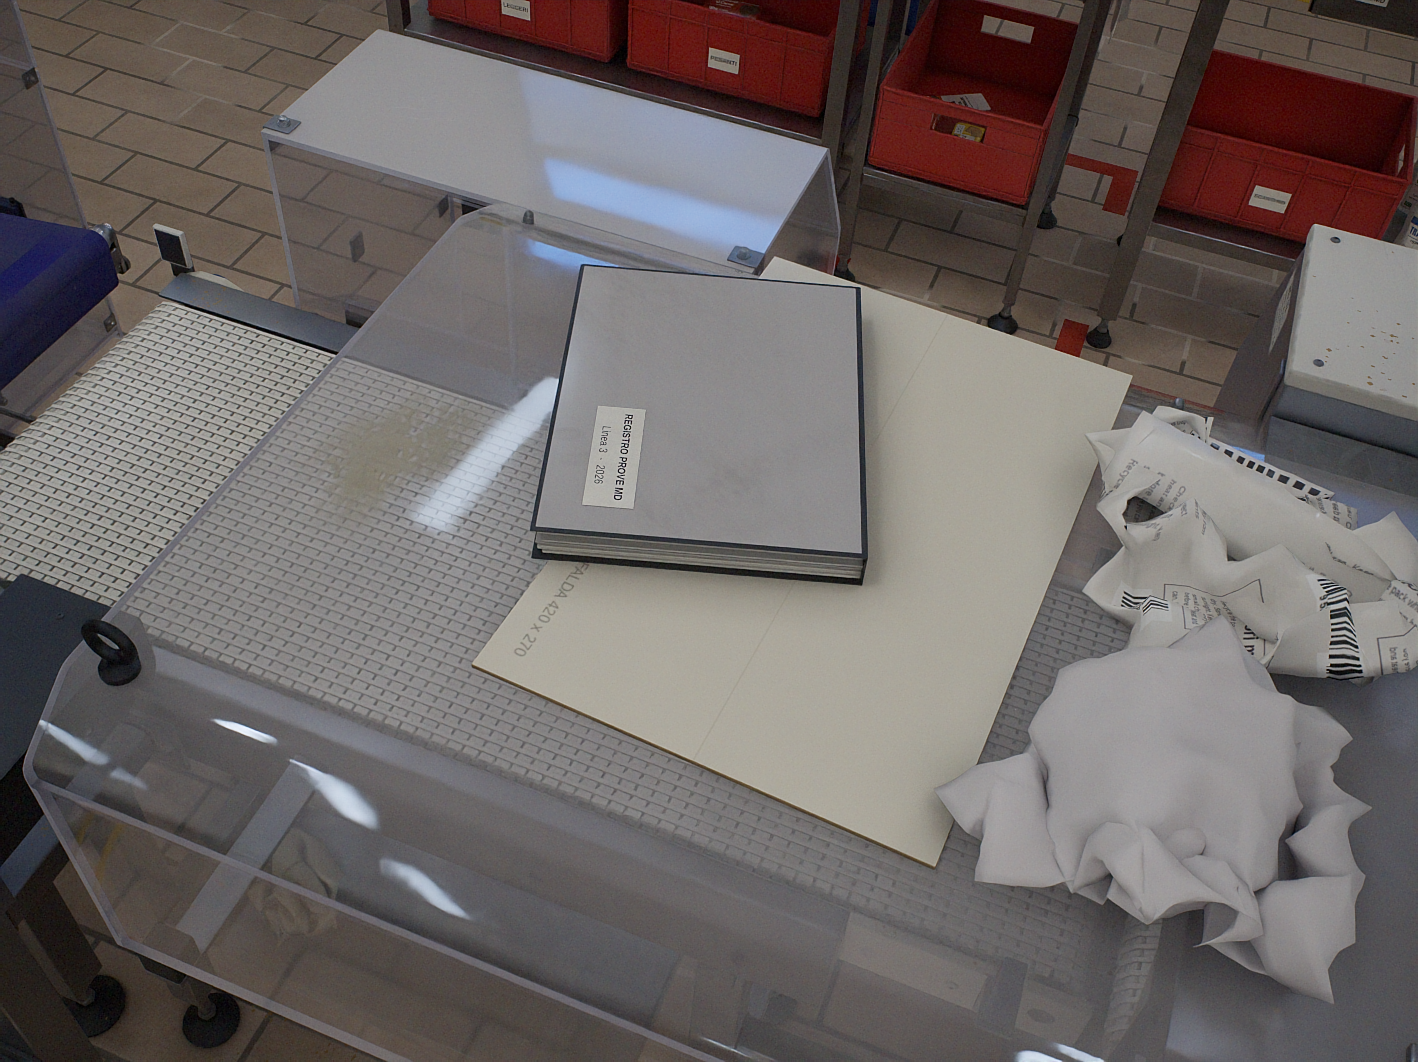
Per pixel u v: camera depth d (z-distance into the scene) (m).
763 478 0.842
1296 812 0.697
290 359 1.266
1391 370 0.970
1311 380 0.964
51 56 3.238
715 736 0.747
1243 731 0.694
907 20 3.099
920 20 2.682
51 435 1.187
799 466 0.851
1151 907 0.642
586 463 0.842
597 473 0.836
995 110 2.779
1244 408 1.142
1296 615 0.795
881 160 2.614
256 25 3.384
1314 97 2.616
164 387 1.232
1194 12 3.714
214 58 3.274
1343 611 0.771
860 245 2.935
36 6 3.383
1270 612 0.805
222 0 3.454
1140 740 0.689
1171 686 0.713
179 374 1.245
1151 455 0.856
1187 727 0.701
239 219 2.868
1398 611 0.766
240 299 1.327
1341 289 1.030
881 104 2.538
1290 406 0.989
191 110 3.124
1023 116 2.770
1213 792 0.675
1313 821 0.689
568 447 0.850
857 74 2.819
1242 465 0.843
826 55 2.589
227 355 1.265
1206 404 2.663
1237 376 1.255
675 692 0.764
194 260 2.771
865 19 2.811
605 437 0.857
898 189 2.643
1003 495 0.880
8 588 0.984
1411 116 2.510
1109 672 0.730
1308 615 0.788
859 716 0.761
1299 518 0.828
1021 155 2.504
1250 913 0.650
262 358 1.265
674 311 0.943
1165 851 0.654
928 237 2.968
